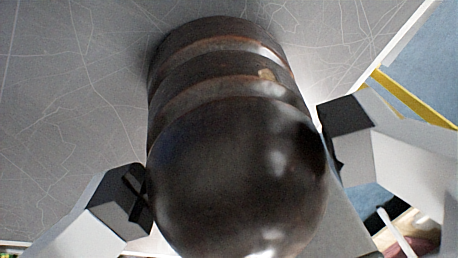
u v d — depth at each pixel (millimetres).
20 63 108
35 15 99
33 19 99
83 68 113
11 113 120
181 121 66
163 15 106
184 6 105
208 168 57
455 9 1169
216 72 76
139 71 118
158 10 104
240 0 107
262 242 57
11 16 98
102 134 135
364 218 2155
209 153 58
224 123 61
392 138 50
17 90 114
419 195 53
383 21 123
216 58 82
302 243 64
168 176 61
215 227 56
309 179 61
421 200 53
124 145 141
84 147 138
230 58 82
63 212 164
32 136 129
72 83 116
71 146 136
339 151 59
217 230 56
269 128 61
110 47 110
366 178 64
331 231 1262
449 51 1298
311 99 143
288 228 58
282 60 103
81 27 104
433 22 1188
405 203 2117
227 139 59
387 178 59
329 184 70
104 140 137
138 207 78
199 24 103
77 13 100
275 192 56
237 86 75
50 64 110
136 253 211
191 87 74
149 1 102
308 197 61
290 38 120
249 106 65
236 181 55
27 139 129
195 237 58
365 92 64
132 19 105
